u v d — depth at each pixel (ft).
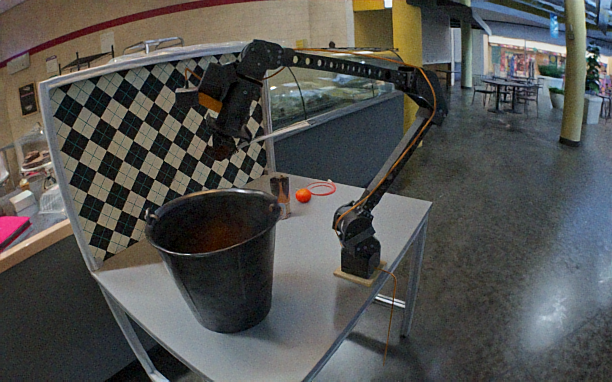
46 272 3.058
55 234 3.141
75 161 2.829
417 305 5.909
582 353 3.843
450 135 16.931
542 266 6.335
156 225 2.345
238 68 1.982
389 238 3.536
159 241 2.320
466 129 18.160
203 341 2.296
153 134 3.633
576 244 6.828
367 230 2.716
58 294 3.212
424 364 4.600
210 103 2.084
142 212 3.685
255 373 2.027
